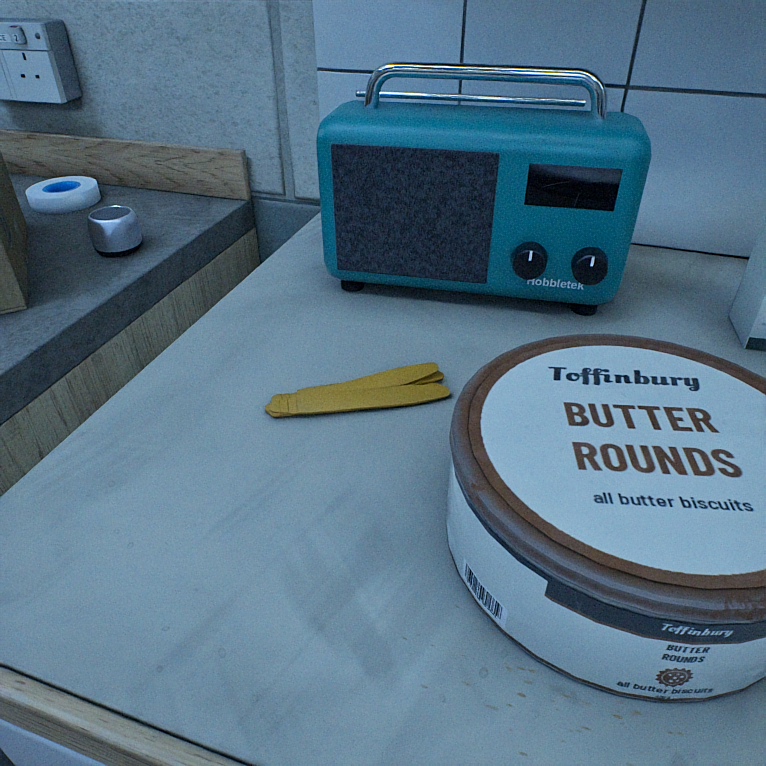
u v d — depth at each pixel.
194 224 0.710
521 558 0.257
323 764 0.249
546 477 0.276
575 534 0.250
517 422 0.307
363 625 0.299
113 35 0.721
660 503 0.263
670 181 0.606
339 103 0.670
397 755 0.252
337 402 0.428
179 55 0.708
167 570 0.326
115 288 0.585
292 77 0.680
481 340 0.505
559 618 0.257
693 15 0.526
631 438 0.296
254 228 0.799
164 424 0.423
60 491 0.373
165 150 0.766
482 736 0.257
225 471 0.386
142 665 0.284
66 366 0.536
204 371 0.473
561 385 0.331
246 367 0.477
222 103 0.725
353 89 0.656
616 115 0.477
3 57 0.739
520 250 0.487
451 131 0.464
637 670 0.254
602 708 0.266
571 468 0.280
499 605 0.285
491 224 0.492
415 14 0.596
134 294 0.602
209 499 0.367
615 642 0.249
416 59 0.619
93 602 0.311
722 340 0.502
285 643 0.292
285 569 0.326
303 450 0.401
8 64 0.742
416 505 0.362
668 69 0.554
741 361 0.477
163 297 0.647
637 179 0.452
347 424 0.421
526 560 0.255
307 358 0.486
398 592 0.314
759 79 0.536
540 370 0.342
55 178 0.791
